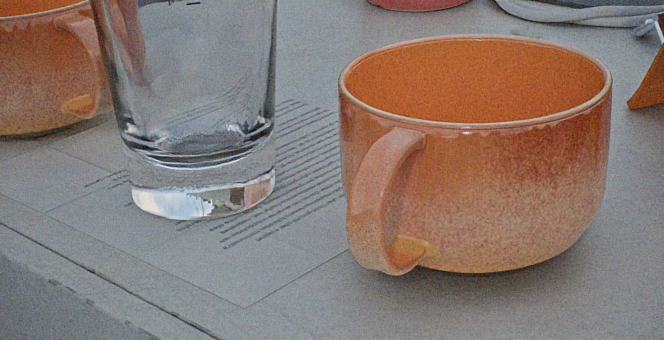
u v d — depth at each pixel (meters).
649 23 0.647
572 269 0.413
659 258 0.417
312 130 0.548
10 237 0.457
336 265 0.424
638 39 0.655
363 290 0.406
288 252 0.434
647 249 0.424
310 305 0.398
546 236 0.385
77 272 0.428
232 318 0.392
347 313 0.392
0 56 0.511
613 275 0.407
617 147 0.513
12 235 0.459
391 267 0.365
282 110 0.575
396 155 0.356
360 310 0.393
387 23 0.708
